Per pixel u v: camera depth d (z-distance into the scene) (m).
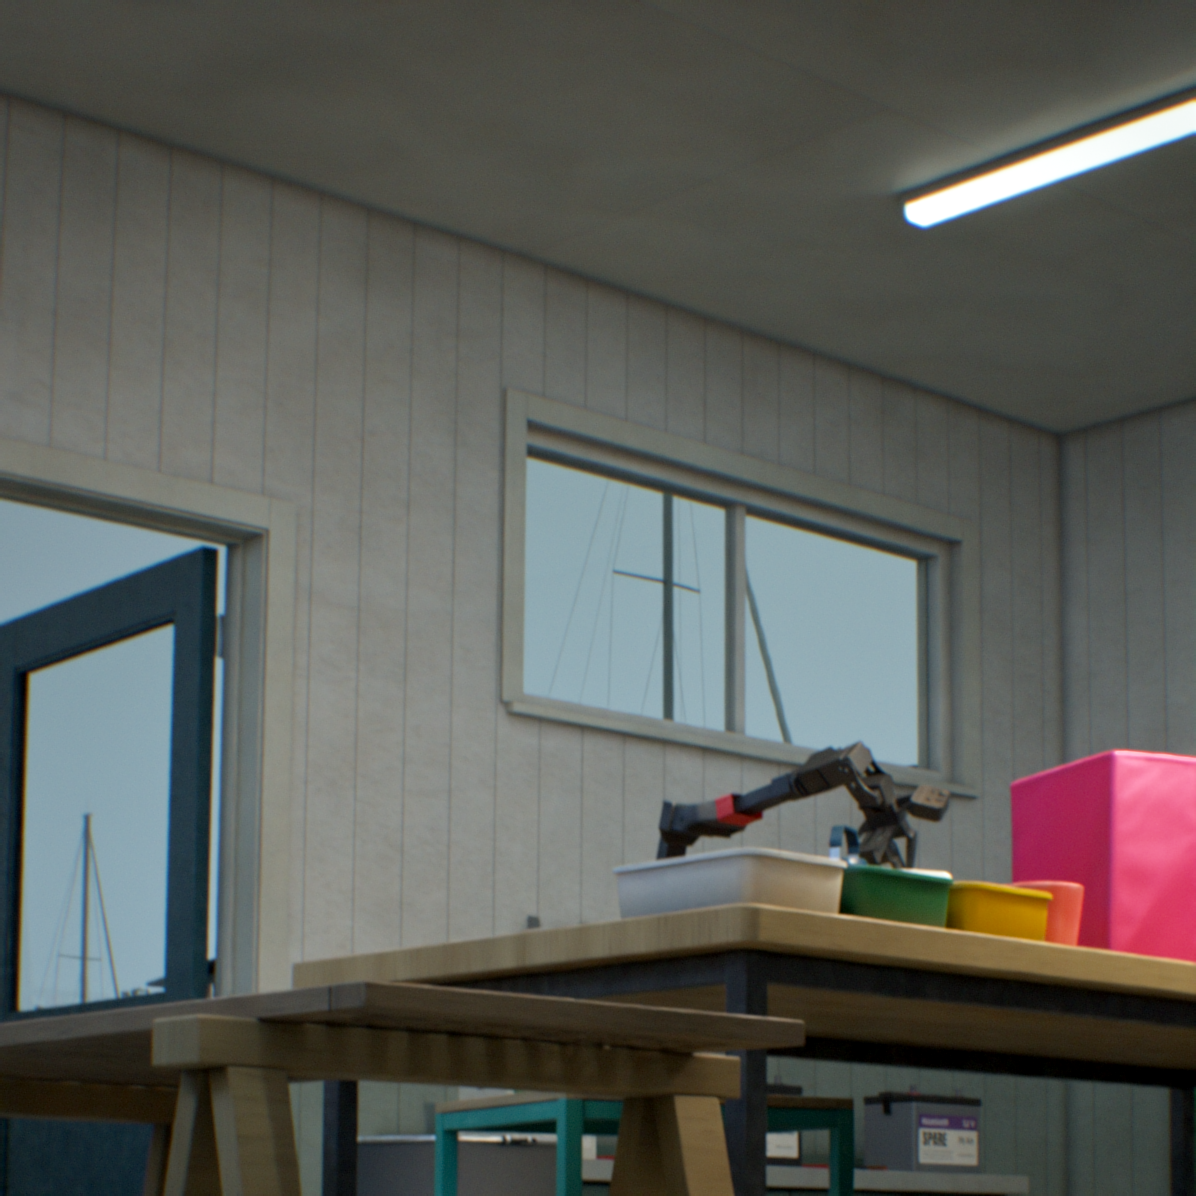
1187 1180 4.394
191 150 5.853
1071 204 6.123
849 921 2.808
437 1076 2.360
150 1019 2.362
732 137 5.779
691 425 6.856
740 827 3.986
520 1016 2.239
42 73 5.448
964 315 6.876
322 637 6.030
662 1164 2.608
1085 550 7.785
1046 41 5.280
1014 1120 7.540
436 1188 4.141
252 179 5.972
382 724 6.129
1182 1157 4.397
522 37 5.296
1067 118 5.648
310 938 5.957
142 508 5.738
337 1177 3.249
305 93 5.560
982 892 3.064
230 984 5.900
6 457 5.497
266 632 5.916
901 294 6.731
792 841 7.007
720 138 5.785
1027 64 5.388
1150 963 3.153
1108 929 3.366
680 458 6.807
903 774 7.377
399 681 6.169
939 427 7.516
